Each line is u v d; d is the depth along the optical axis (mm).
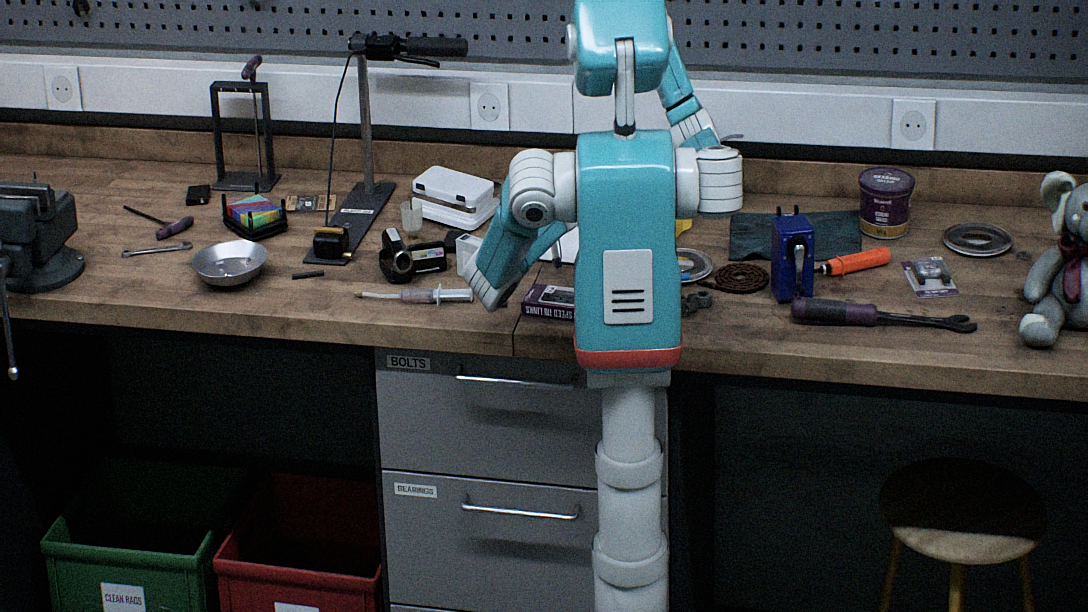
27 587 3739
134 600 3677
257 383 4016
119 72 3787
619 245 2726
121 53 3832
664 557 2927
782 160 3518
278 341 3276
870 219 3330
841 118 3426
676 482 3154
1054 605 3703
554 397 3136
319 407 3996
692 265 3250
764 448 3753
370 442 3992
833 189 3510
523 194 2751
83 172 3837
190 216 3554
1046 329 2911
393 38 3484
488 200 3499
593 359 2782
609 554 2925
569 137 3637
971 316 3051
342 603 3546
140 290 3314
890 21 3380
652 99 3509
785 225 3098
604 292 2747
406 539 3310
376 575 3517
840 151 3504
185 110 3777
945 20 3354
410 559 3322
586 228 2722
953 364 2910
